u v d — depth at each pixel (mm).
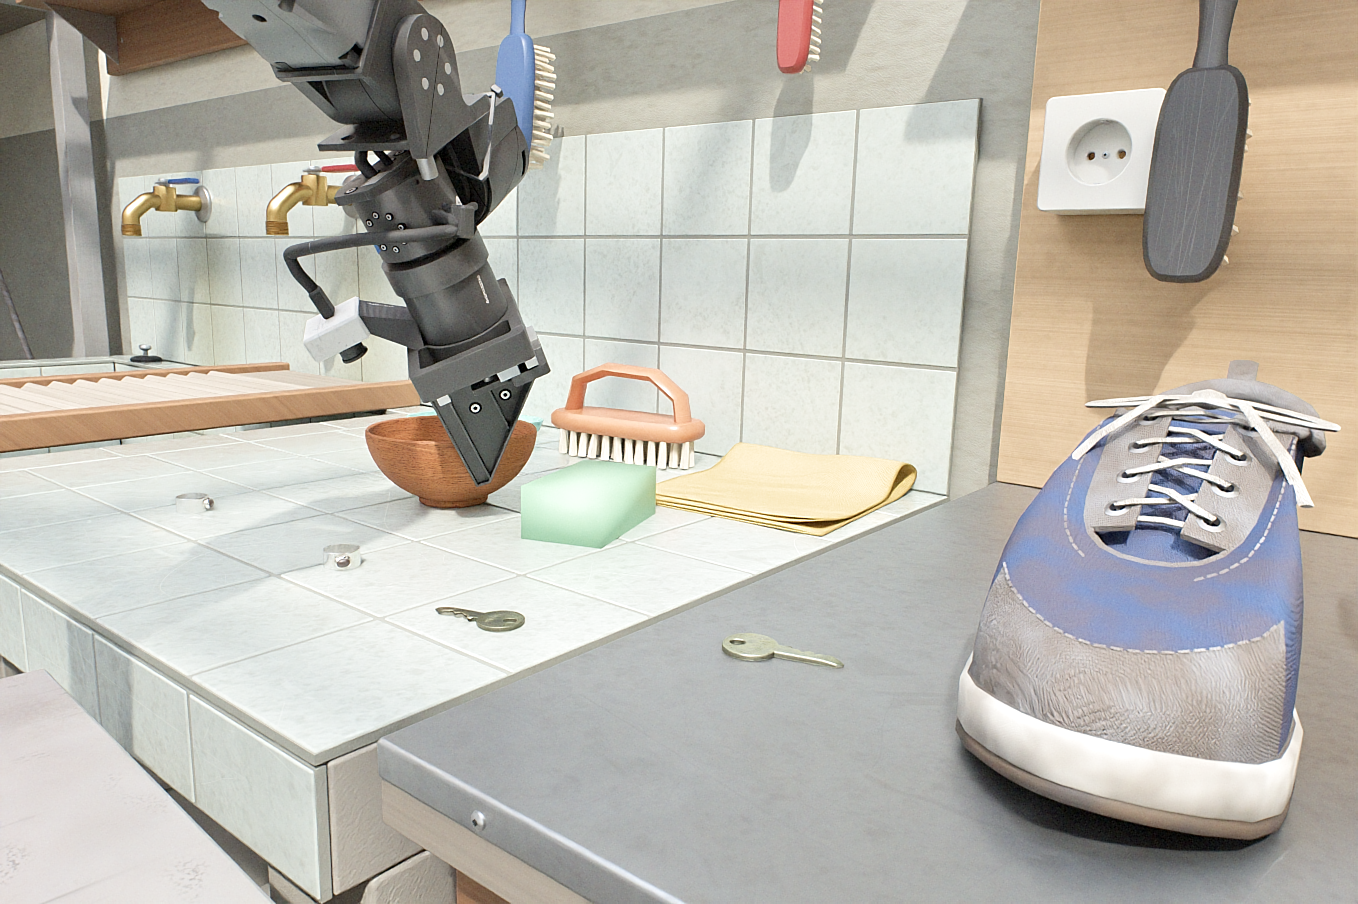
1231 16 540
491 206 583
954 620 420
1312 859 251
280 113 1286
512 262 1024
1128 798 242
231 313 1422
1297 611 271
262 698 371
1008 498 659
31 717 372
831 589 457
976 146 699
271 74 1288
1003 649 276
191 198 1408
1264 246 585
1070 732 246
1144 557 315
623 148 907
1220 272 602
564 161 957
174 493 690
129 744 437
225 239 1404
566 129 963
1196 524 312
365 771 348
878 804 271
